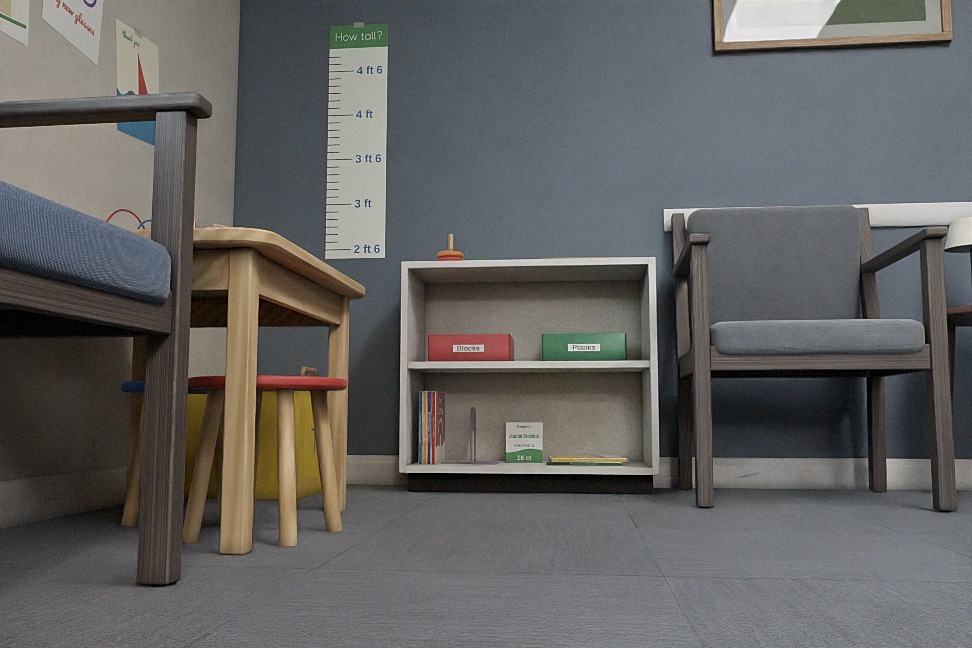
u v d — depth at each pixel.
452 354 2.416
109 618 0.927
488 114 2.757
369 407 2.701
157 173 1.146
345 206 2.776
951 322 2.343
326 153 2.803
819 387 2.560
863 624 0.905
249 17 2.882
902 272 2.568
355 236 2.762
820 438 2.545
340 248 2.764
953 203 2.562
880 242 2.584
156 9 2.302
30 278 0.840
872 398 2.404
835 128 2.634
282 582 1.125
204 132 2.598
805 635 0.860
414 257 2.735
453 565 1.252
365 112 2.802
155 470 1.103
